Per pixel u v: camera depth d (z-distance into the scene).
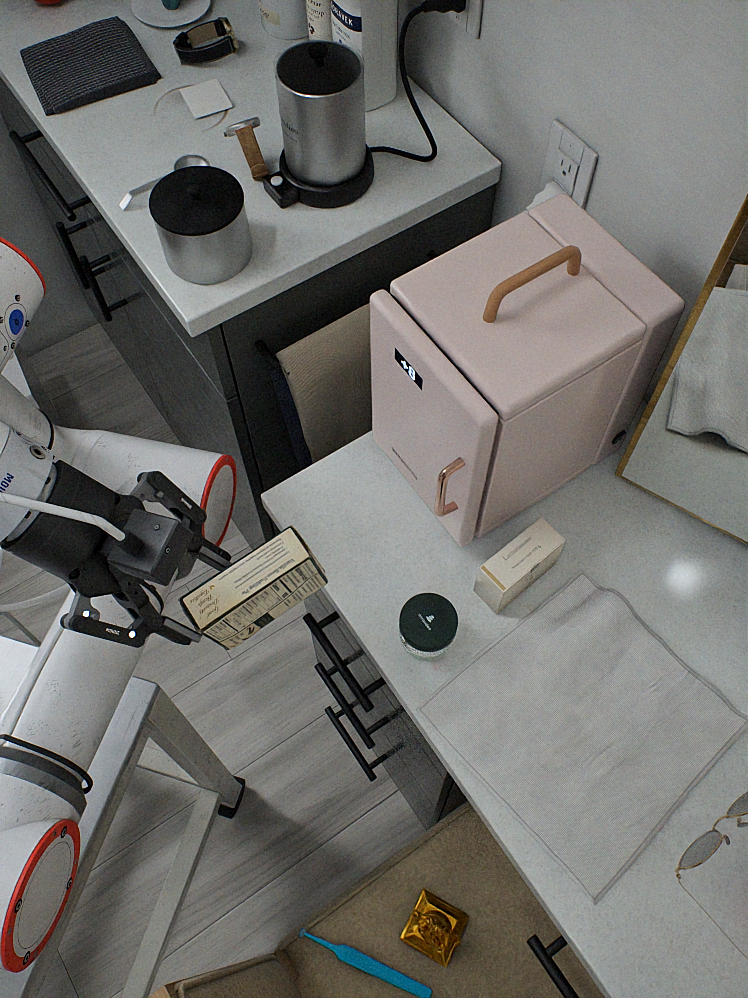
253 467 1.274
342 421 1.183
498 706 0.872
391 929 1.034
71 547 0.608
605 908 0.795
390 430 0.948
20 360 1.633
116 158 1.070
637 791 0.839
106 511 0.622
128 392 1.998
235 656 1.696
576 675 0.887
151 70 1.137
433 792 1.176
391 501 0.997
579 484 1.007
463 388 0.752
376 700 1.189
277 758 1.602
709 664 0.903
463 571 0.955
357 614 0.932
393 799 1.567
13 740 0.733
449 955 1.012
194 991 0.660
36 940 0.715
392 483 1.009
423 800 1.303
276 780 1.584
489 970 1.016
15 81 1.139
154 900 1.490
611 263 0.816
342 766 1.595
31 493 0.584
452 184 1.045
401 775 1.374
